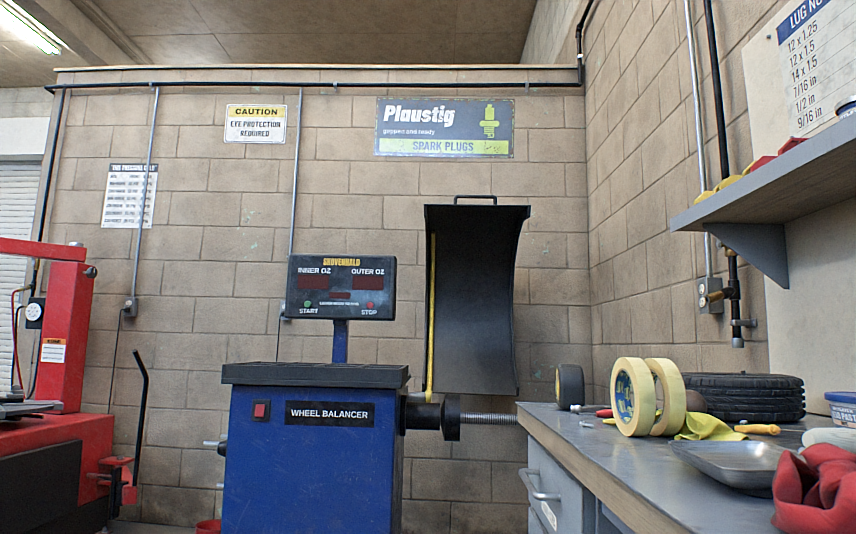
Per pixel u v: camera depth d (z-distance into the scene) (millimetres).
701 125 1626
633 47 2287
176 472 2815
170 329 2953
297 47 5662
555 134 3040
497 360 2711
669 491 474
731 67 1478
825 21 1060
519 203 2980
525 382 2806
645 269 2109
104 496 2648
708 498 448
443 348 2755
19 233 6258
